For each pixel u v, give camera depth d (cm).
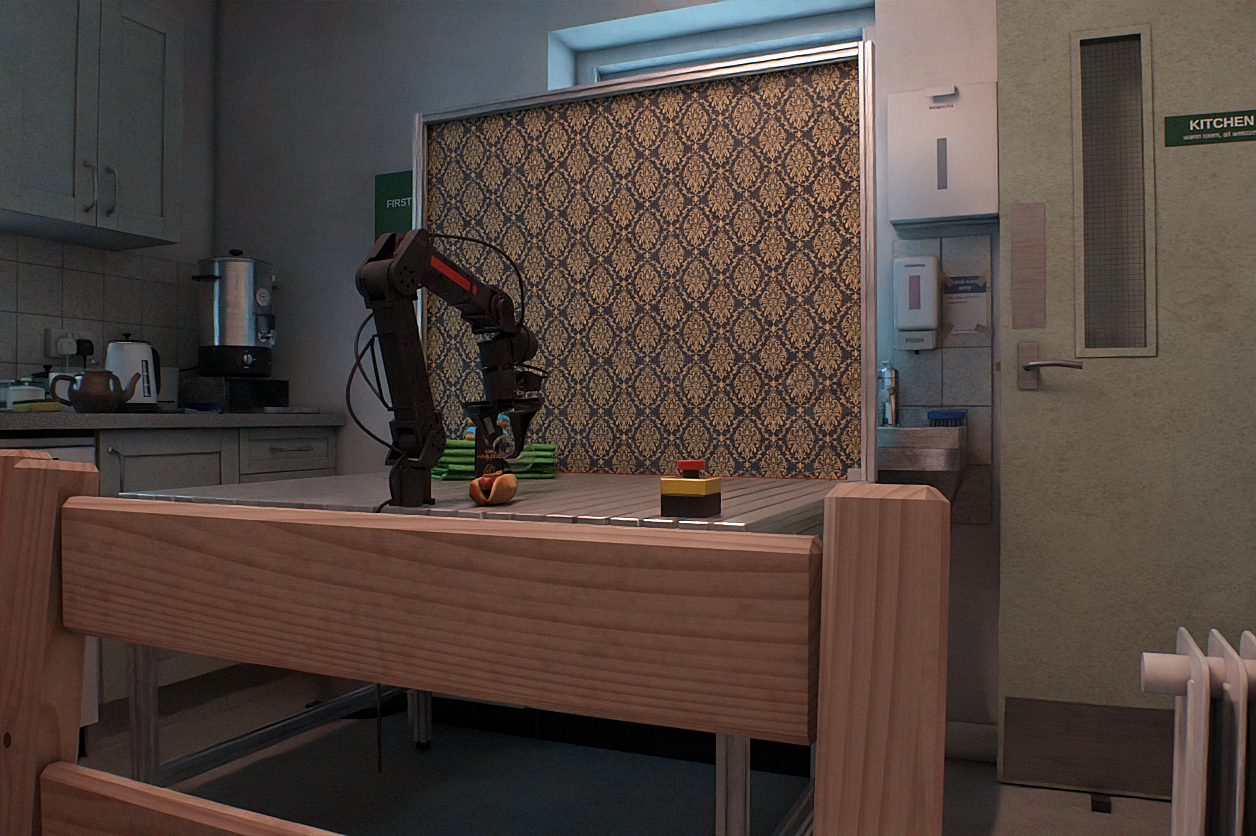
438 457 156.0
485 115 255.7
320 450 326.8
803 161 220.3
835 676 26.3
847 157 216.1
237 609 36.8
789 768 241.5
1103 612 223.9
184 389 314.6
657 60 309.9
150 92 291.9
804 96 220.1
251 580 36.5
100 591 40.3
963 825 209.5
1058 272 227.4
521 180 251.7
